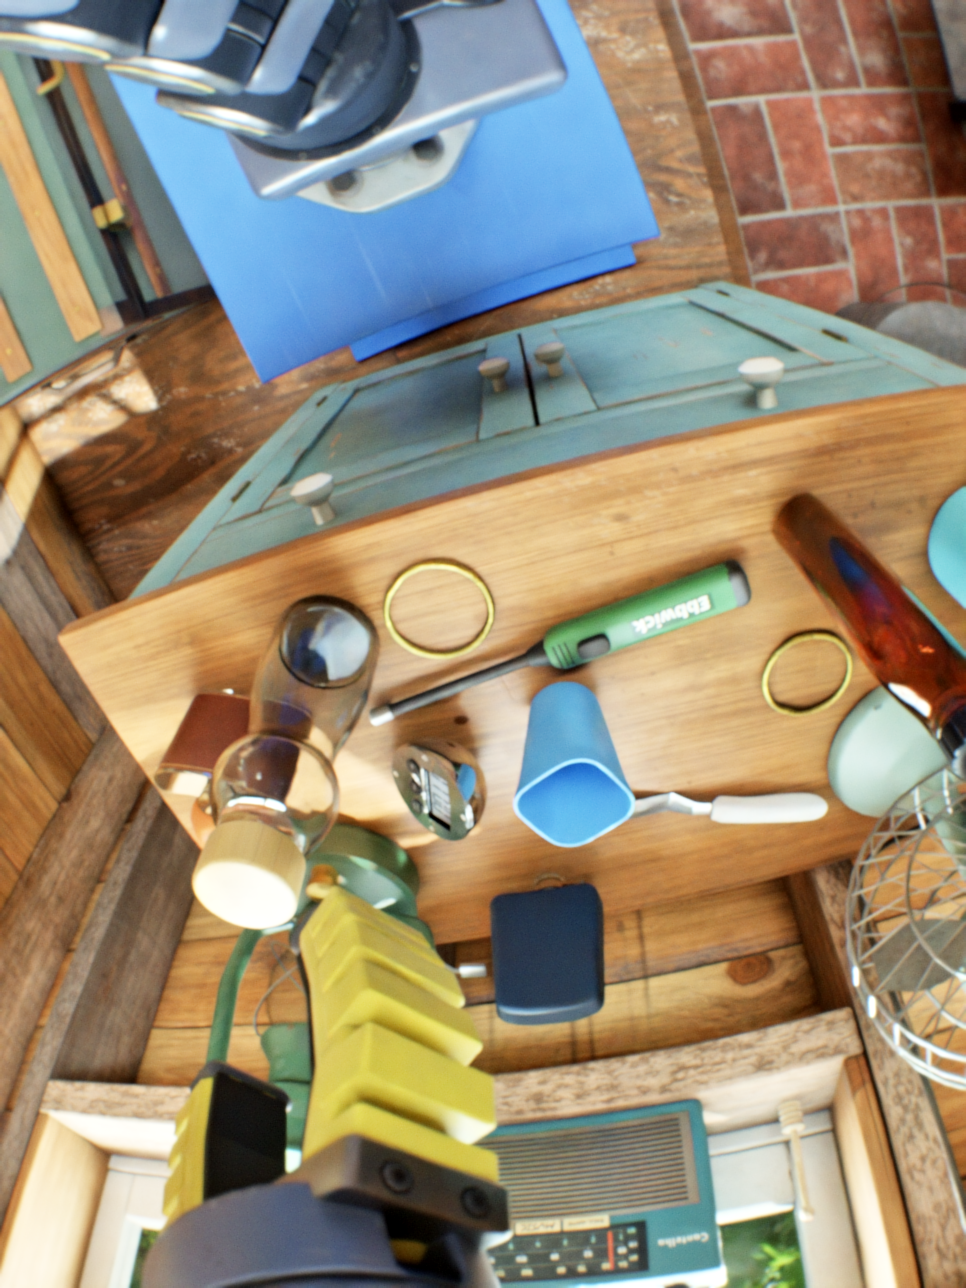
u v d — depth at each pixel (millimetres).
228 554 562
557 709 482
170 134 418
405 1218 76
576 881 628
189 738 482
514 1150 527
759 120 868
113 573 1420
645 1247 431
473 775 509
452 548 458
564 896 609
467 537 453
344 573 470
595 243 478
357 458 700
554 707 486
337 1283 61
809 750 547
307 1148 88
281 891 319
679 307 933
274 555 465
